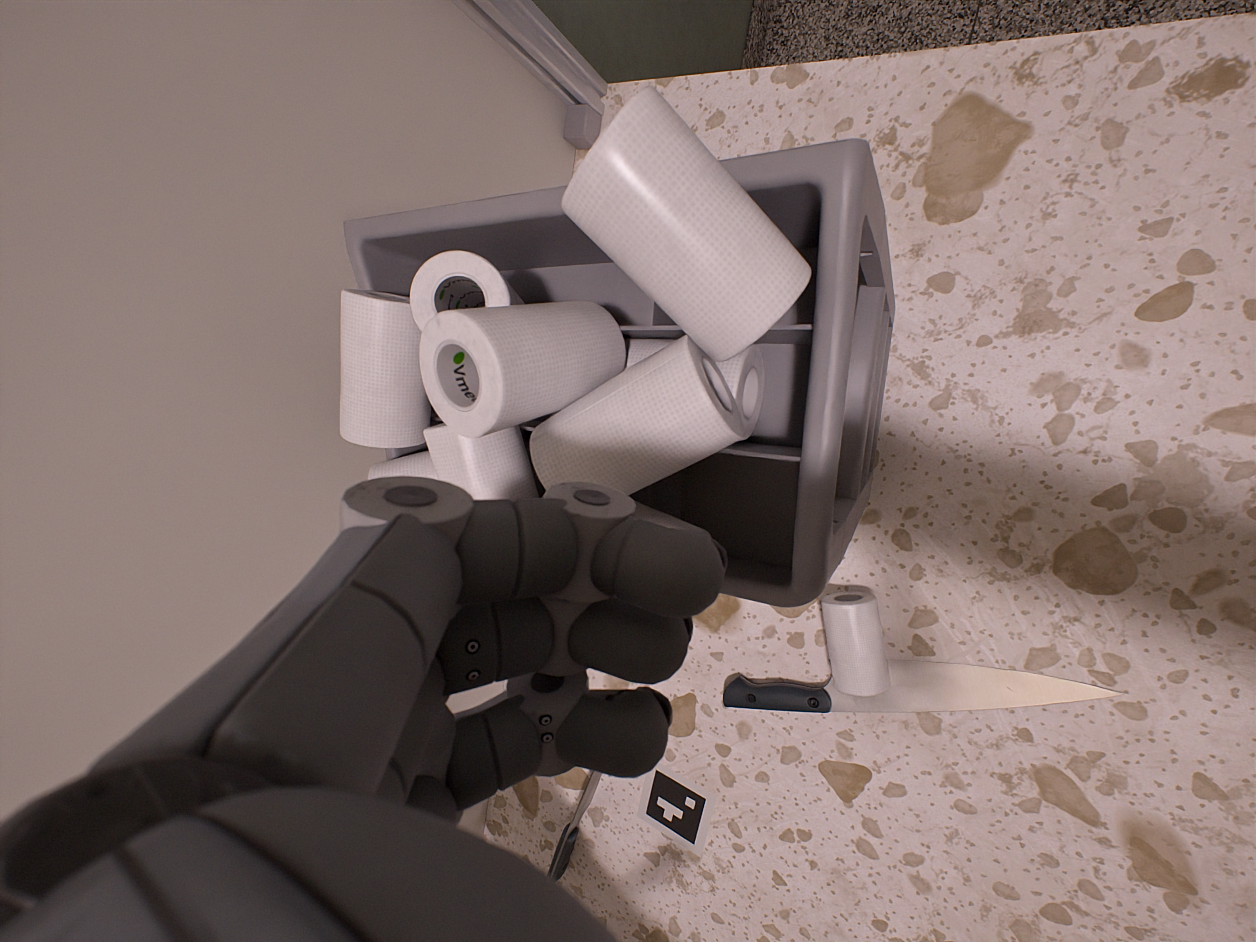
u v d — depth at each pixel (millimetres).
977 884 430
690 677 539
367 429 260
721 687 523
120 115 252
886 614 441
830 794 481
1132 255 346
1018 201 371
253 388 331
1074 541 376
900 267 410
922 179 397
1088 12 859
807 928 506
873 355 273
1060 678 388
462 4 382
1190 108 327
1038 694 393
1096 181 351
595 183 149
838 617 418
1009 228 375
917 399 414
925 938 454
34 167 234
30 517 259
